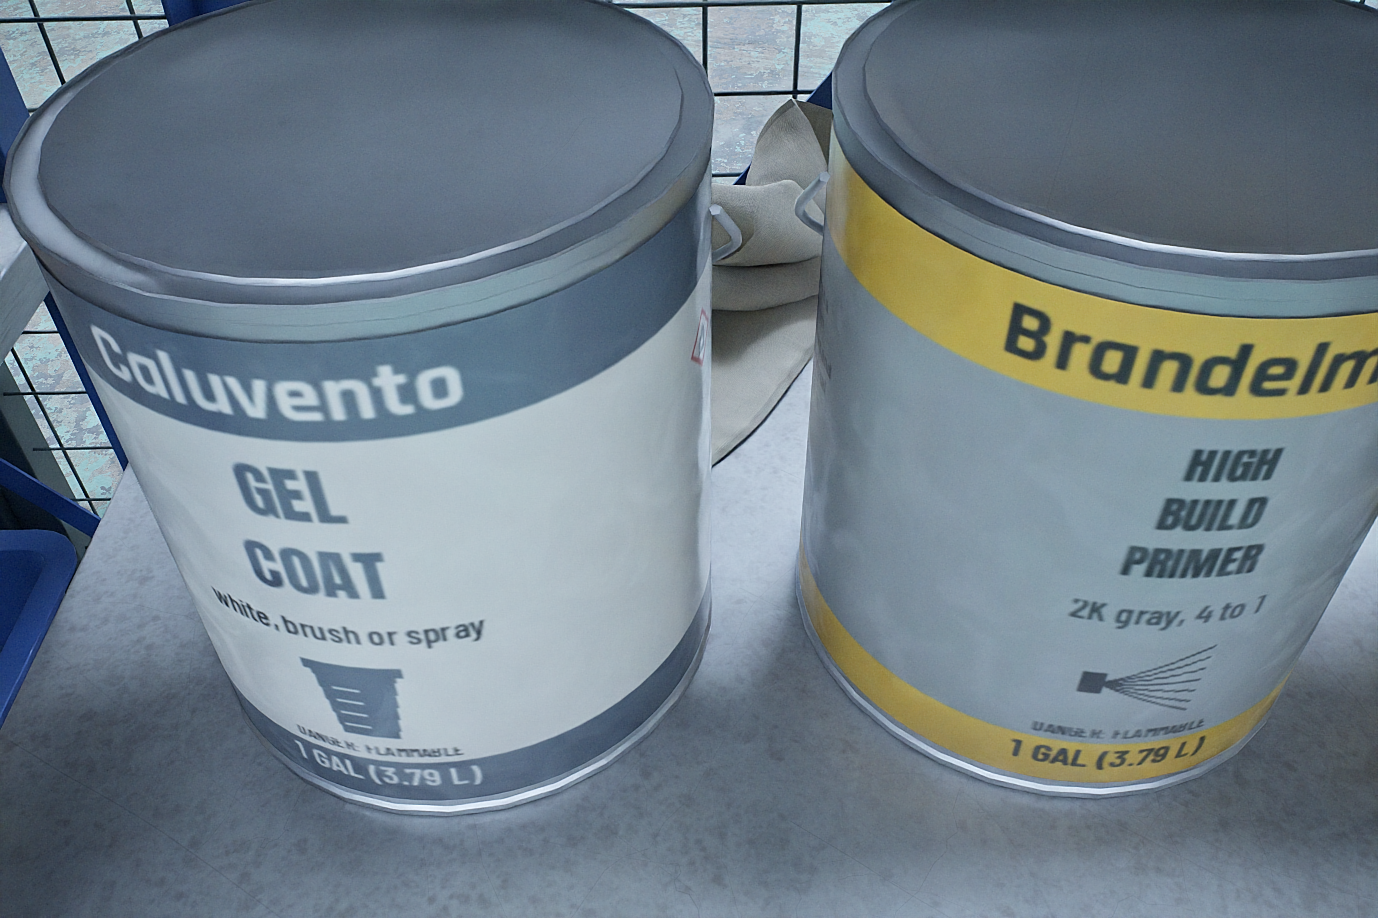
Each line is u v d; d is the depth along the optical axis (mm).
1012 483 285
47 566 721
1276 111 289
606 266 254
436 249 249
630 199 260
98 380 275
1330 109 289
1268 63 308
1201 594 295
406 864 347
